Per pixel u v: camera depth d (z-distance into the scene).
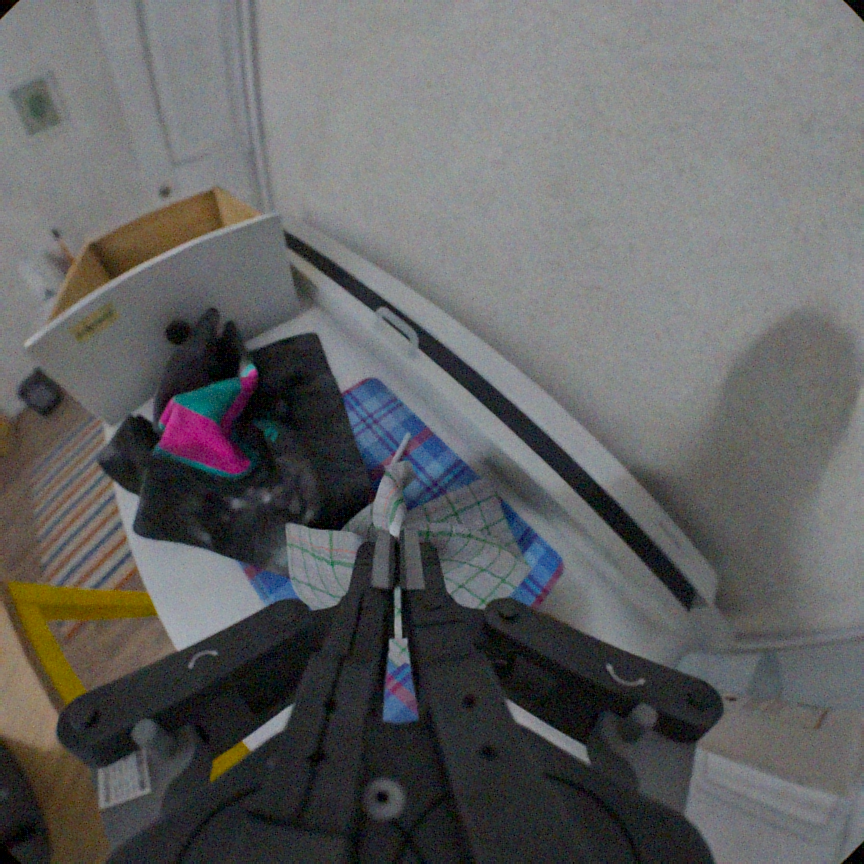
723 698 0.081
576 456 0.257
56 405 0.857
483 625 0.058
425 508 0.244
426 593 0.065
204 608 0.167
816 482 0.112
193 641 0.149
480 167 0.209
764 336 0.119
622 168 0.131
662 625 0.197
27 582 0.419
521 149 0.172
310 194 0.419
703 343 0.164
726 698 0.079
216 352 0.252
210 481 0.192
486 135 0.179
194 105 0.256
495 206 0.230
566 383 0.306
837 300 0.060
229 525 0.204
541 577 0.231
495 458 0.267
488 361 0.300
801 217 0.057
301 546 0.146
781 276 0.089
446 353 0.302
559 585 0.231
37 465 0.681
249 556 0.176
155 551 0.177
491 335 0.349
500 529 0.246
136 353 0.201
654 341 0.200
